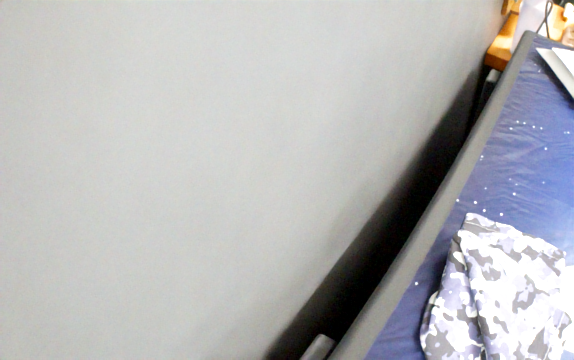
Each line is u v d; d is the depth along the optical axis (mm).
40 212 210
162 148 273
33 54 173
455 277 504
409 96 694
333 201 582
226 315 449
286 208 467
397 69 592
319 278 672
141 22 217
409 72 644
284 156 416
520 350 440
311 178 491
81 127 213
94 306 272
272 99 358
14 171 188
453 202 626
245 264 438
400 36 552
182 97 269
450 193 638
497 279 488
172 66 251
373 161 663
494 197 632
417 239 580
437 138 1047
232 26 280
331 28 391
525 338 460
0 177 182
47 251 223
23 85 175
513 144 719
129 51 219
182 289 358
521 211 614
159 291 331
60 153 208
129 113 238
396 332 486
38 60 176
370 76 518
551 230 590
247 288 466
